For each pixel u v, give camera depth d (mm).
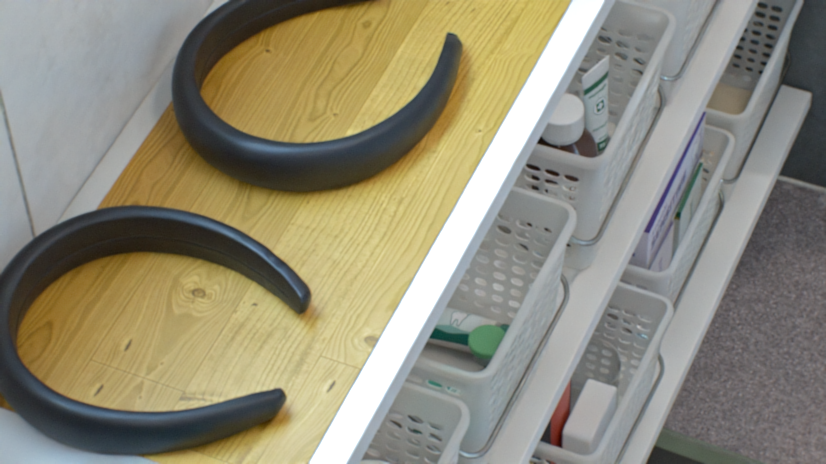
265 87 1431
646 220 1766
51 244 1312
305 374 1288
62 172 1360
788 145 2260
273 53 1450
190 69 1396
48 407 1242
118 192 1380
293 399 1277
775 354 2261
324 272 1334
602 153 1762
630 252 1746
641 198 1766
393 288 1325
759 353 2262
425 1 1474
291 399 1277
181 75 1392
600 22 1476
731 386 2238
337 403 1274
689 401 2228
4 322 1276
